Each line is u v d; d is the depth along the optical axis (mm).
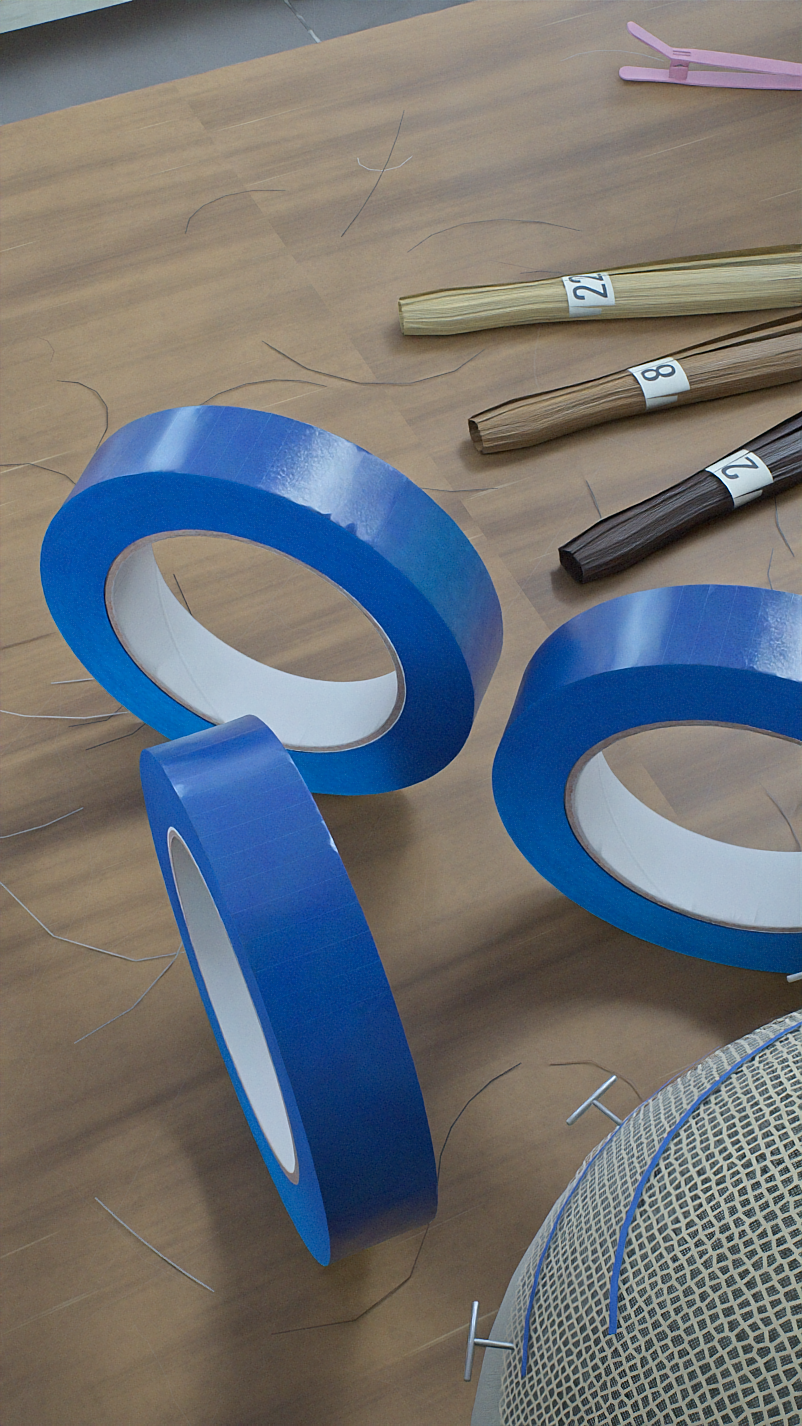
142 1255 415
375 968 337
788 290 614
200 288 625
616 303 610
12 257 635
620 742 506
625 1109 437
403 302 604
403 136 680
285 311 618
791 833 487
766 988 458
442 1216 421
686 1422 233
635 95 697
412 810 491
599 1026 451
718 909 448
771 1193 242
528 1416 259
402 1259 414
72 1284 411
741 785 497
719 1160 252
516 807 435
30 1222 420
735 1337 233
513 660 524
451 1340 403
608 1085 297
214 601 537
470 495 565
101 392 593
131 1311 407
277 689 491
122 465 419
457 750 454
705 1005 455
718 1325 235
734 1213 244
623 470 572
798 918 440
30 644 527
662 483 568
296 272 631
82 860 481
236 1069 423
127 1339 403
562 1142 432
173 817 376
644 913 454
